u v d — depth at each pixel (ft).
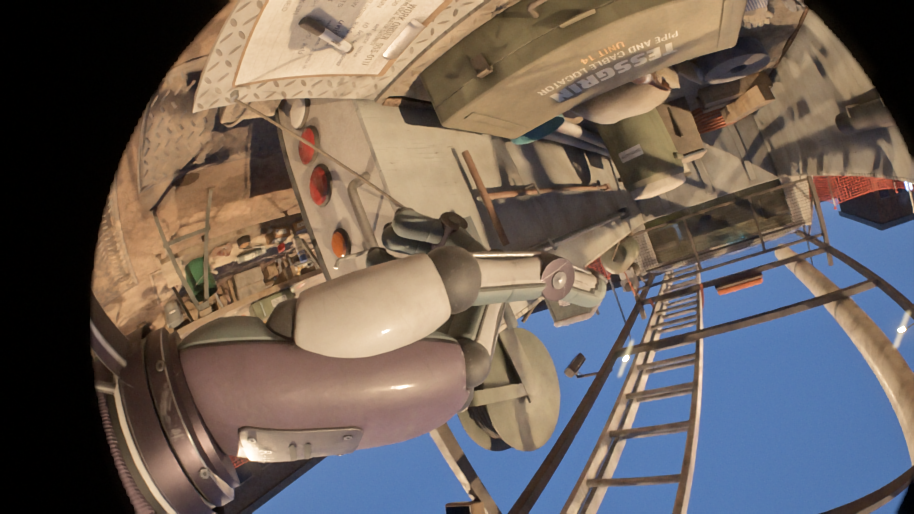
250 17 0.546
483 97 1.760
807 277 5.739
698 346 5.539
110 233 2.025
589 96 2.296
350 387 0.267
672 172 3.970
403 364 0.299
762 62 2.349
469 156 2.490
